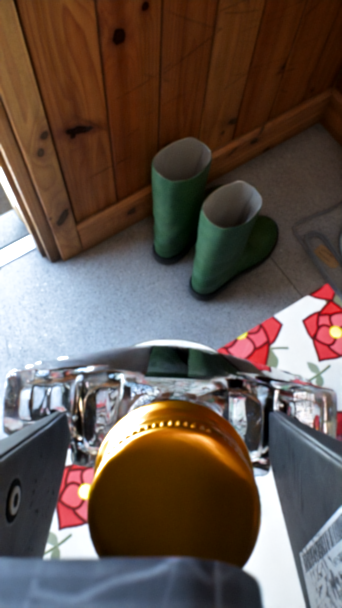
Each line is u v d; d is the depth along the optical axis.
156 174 0.900
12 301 1.190
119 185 1.113
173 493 0.081
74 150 0.922
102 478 0.082
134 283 1.221
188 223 1.087
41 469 0.119
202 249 0.973
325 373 0.439
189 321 1.191
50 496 0.128
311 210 1.318
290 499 0.124
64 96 0.797
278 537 0.390
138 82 0.870
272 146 1.376
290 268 1.254
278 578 0.380
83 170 0.990
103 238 1.245
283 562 0.384
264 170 1.357
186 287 1.223
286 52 1.060
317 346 0.448
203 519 0.081
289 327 0.454
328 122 1.393
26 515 0.109
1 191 1.299
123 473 0.082
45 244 1.138
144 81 0.877
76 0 0.667
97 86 0.821
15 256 1.230
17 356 1.143
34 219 1.031
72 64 0.753
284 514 0.130
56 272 1.222
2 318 1.174
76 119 0.857
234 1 0.842
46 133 0.824
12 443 0.105
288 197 1.329
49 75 0.745
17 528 0.103
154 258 1.236
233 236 0.899
